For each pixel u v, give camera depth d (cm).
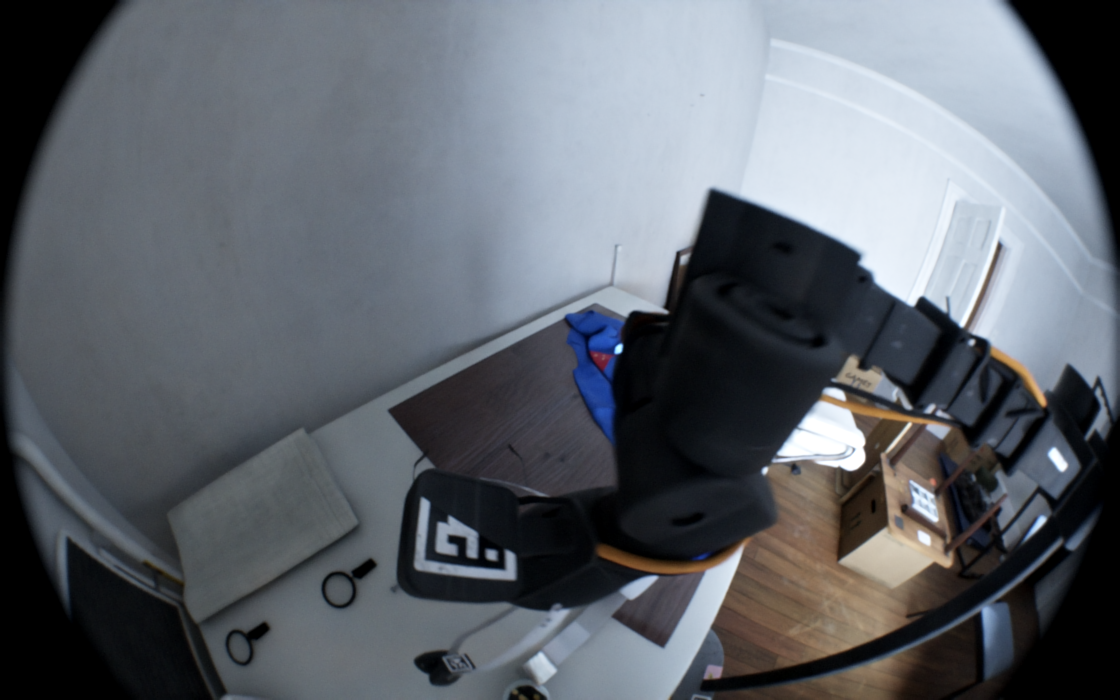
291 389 37.9
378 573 26.7
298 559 23.1
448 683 14.6
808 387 5.2
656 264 140.6
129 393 13.9
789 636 65.7
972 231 87.0
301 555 23.5
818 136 175.6
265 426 35.3
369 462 38.7
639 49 60.4
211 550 18.1
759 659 60.8
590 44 49.3
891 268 174.4
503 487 13.1
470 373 57.9
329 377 43.3
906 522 64.8
